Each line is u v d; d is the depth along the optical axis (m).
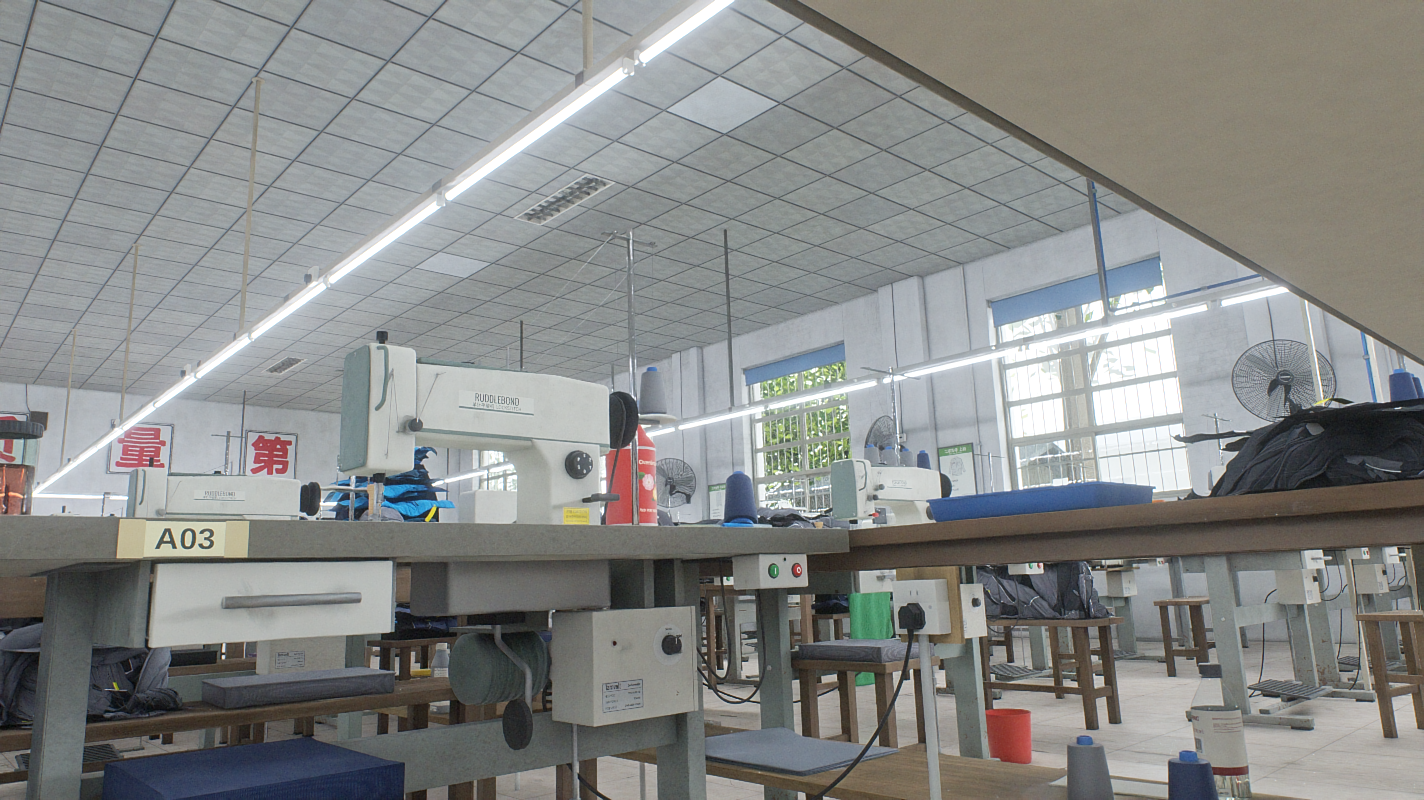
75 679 1.049
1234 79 0.082
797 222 8.909
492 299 10.901
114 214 8.101
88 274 9.544
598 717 1.401
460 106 6.535
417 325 11.838
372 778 0.962
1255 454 1.319
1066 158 0.097
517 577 1.388
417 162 7.360
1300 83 0.084
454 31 5.655
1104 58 0.078
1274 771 2.946
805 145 7.330
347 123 6.706
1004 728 3.231
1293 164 0.101
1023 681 5.631
